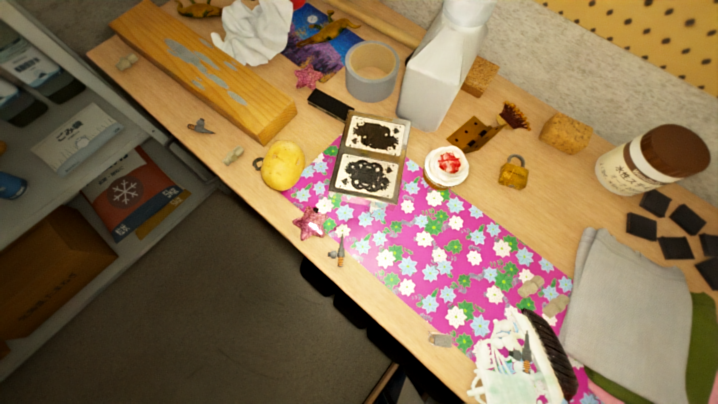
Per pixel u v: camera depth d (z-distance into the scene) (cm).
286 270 120.6
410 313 37.0
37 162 74.6
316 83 49.5
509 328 34.9
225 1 55.8
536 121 47.7
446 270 38.9
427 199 42.4
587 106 45.7
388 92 47.3
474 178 43.9
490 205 42.4
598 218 42.1
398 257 39.4
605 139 47.7
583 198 43.1
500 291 38.1
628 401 31.7
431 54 34.4
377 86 44.4
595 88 43.0
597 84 42.4
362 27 54.2
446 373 34.8
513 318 37.0
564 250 40.3
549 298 37.9
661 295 35.9
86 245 99.0
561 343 35.4
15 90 72.1
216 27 53.4
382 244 40.0
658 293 36.0
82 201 116.7
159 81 48.9
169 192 104.2
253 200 41.9
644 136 37.9
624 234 41.3
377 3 56.6
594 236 40.5
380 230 40.6
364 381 107.3
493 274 38.8
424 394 103.8
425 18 53.7
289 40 52.4
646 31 33.5
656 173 37.1
